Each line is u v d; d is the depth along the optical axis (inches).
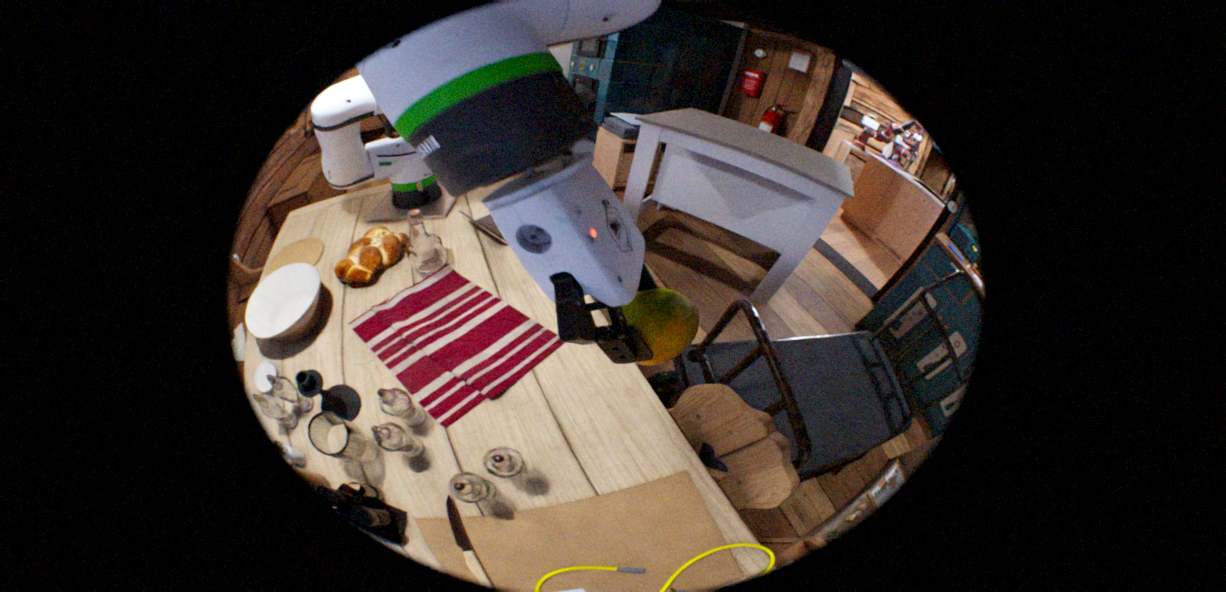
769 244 74.51
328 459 14.23
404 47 3.62
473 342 23.17
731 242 87.66
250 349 17.79
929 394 49.06
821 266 86.47
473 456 17.27
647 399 21.74
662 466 18.29
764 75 78.42
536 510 15.18
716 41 73.31
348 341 21.35
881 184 92.61
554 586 10.87
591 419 20.25
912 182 78.63
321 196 63.82
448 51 4.02
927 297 49.38
